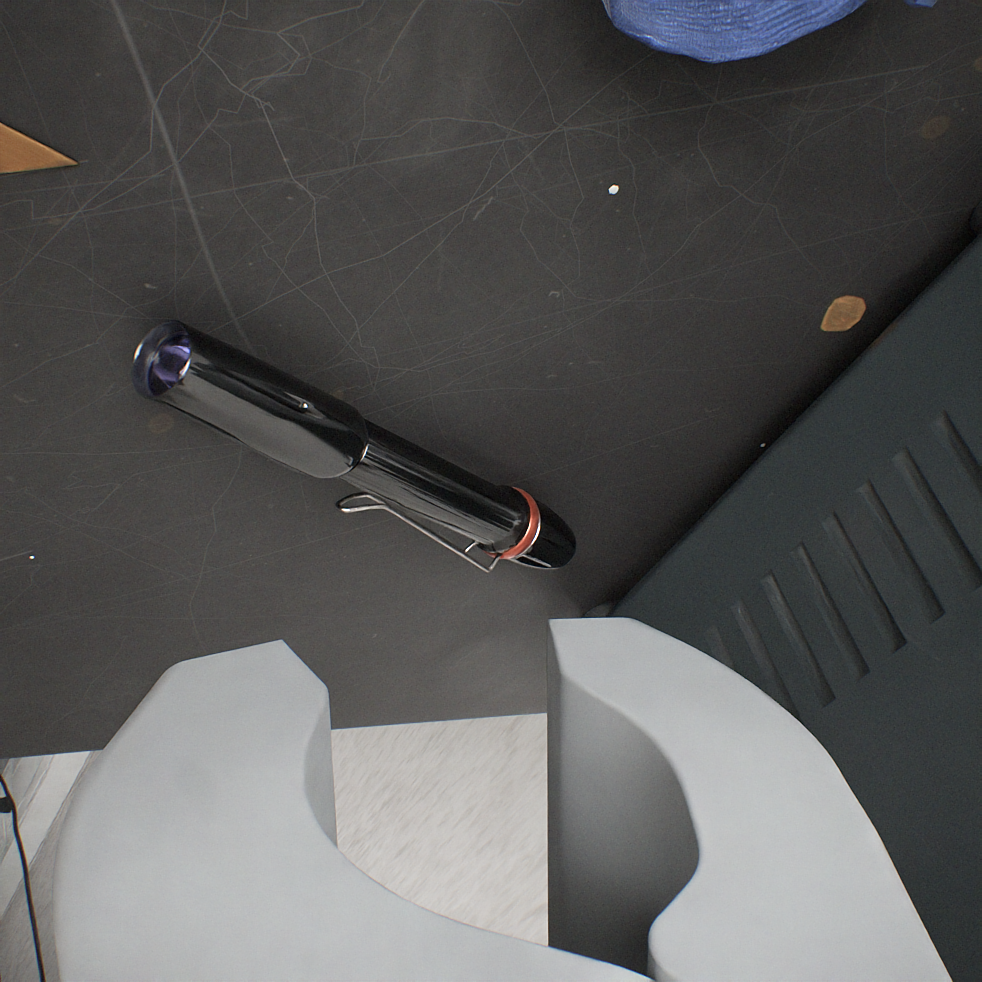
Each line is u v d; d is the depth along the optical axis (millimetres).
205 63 213
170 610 336
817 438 326
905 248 307
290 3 209
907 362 305
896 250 306
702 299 299
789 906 124
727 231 283
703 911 124
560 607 399
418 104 231
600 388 315
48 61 205
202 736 157
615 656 177
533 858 931
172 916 124
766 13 224
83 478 284
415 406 299
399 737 1094
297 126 227
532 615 398
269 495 309
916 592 302
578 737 170
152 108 216
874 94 264
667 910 124
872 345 315
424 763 1059
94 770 152
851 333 328
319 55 218
